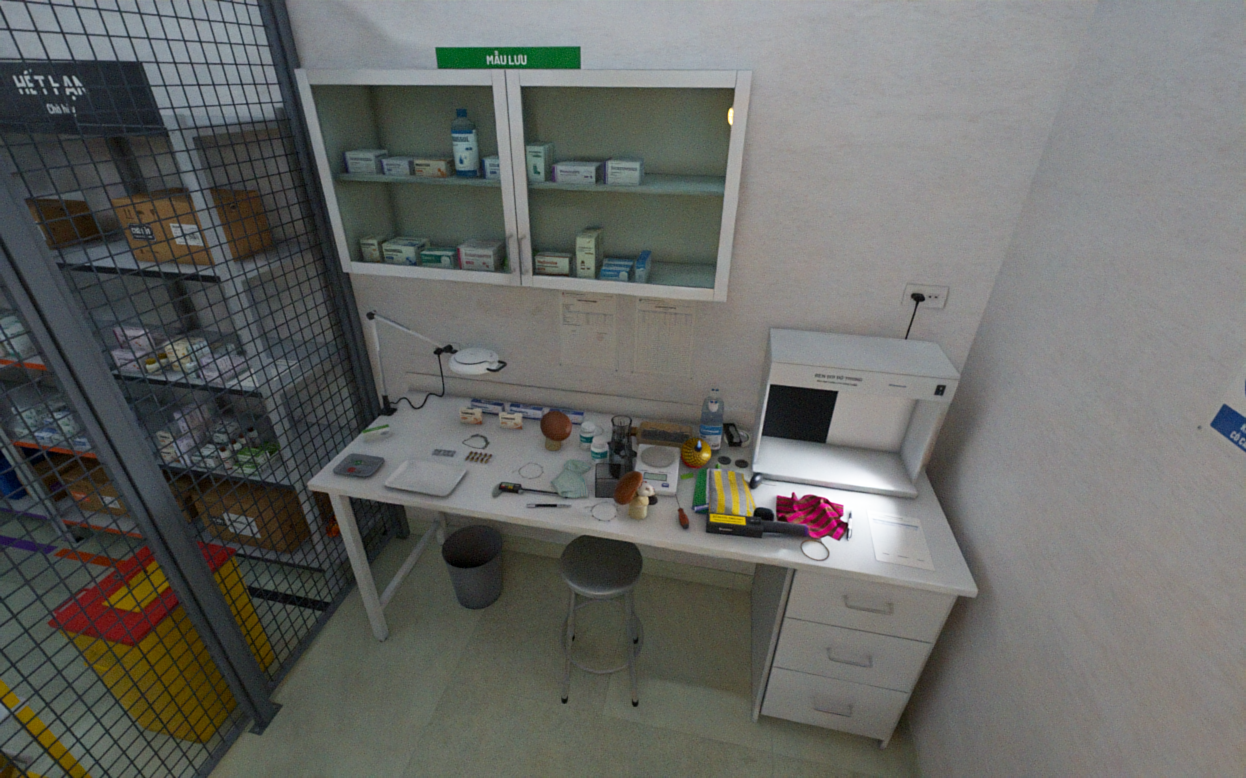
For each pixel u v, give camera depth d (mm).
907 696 1744
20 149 2172
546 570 2587
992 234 1593
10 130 1630
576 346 2064
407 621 2342
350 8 1666
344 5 1666
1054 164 1411
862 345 1678
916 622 1560
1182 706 882
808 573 1557
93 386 1287
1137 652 981
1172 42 1062
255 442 2332
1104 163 1219
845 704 1796
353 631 2299
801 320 1836
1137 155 1121
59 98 1540
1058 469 1257
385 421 2109
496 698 2054
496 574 2353
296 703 2035
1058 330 1316
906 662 1645
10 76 1540
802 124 1561
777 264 1764
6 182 1102
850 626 1622
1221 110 936
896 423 1844
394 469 1853
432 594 2464
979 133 1483
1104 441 1122
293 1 1691
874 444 1899
